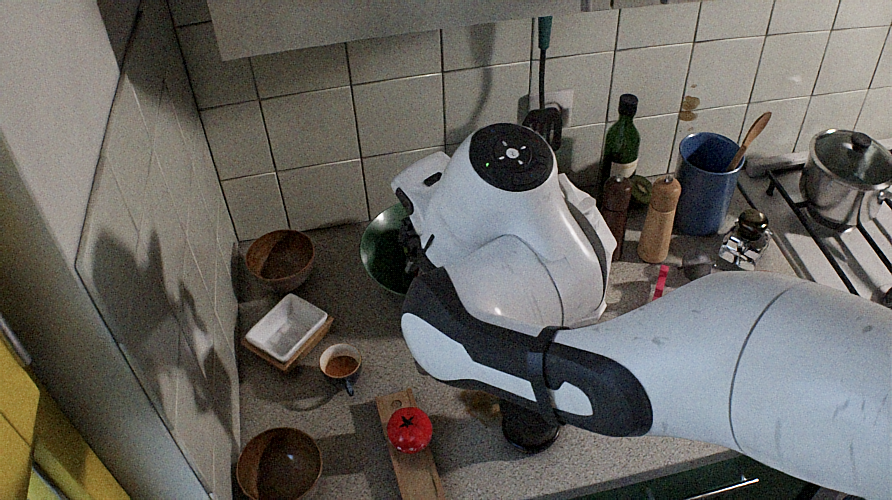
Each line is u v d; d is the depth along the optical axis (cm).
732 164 121.4
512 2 78.5
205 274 103.7
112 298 62.7
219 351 104.4
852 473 32.7
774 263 127.4
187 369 84.6
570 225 59.8
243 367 117.4
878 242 130.4
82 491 70.0
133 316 67.9
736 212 137.1
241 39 75.7
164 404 72.7
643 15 118.7
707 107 135.2
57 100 57.8
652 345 42.4
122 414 71.2
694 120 136.9
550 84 125.4
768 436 36.6
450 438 106.8
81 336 62.3
